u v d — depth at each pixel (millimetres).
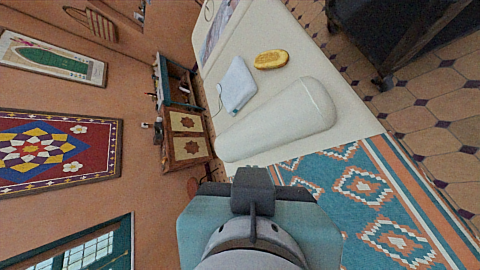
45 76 1176
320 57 337
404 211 229
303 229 61
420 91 588
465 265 186
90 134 1218
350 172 286
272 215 68
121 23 1559
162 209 1382
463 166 510
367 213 265
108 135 1316
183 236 67
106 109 1413
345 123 294
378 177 254
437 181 553
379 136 252
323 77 329
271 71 450
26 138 949
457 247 191
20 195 831
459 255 189
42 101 1094
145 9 1526
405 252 228
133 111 1619
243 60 562
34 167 920
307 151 356
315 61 344
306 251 59
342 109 299
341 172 298
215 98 742
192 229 66
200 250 67
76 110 1228
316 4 921
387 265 244
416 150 594
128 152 1386
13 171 855
